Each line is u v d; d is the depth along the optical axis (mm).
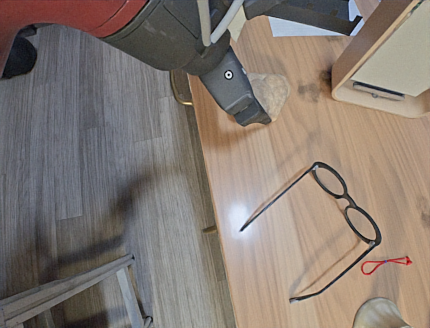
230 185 311
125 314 894
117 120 1124
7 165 1043
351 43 285
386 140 337
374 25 234
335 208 307
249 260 286
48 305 409
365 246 294
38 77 1182
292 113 343
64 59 1216
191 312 907
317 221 301
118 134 1104
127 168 1061
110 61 1217
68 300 897
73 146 1081
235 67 175
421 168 327
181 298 921
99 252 957
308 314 270
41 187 1022
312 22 384
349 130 339
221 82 180
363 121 344
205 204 1029
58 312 881
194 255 970
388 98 350
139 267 948
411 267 287
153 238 982
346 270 257
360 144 333
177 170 1066
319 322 267
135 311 781
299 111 344
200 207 1025
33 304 380
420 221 304
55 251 949
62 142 1085
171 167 1069
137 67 1210
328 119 342
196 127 1126
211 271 954
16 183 1021
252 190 310
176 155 1085
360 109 349
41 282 910
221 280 946
